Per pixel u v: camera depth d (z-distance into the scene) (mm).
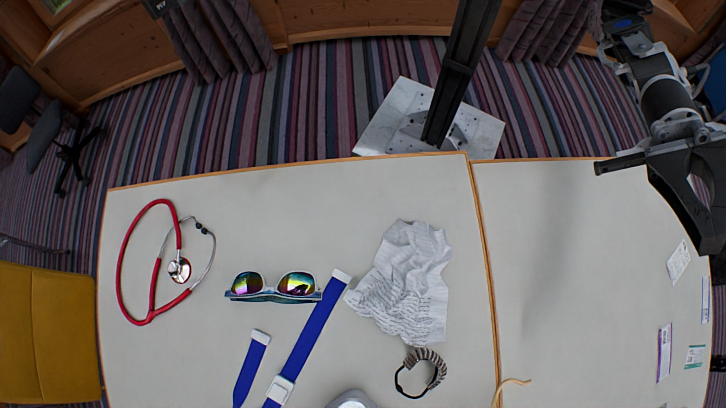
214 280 395
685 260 391
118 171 1264
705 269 382
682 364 317
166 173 1255
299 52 1483
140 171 1261
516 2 1175
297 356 363
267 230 420
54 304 407
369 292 369
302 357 363
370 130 777
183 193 438
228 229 420
